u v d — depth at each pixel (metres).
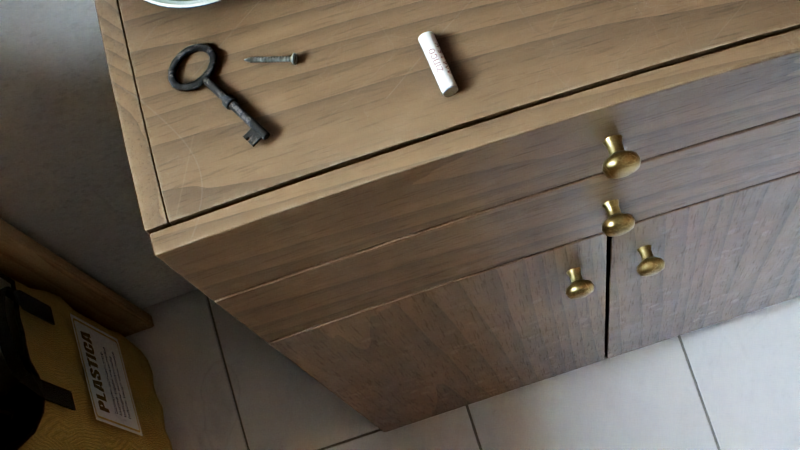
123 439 1.258
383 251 0.767
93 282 1.281
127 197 1.154
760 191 0.919
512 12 0.664
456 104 0.654
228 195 0.644
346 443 1.448
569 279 0.989
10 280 1.086
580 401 1.460
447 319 0.983
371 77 0.656
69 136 0.993
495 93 0.655
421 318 0.954
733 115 0.735
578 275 0.961
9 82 0.874
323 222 0.682
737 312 1.369
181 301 1.474
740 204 0.937
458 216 0.751
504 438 1.452
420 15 0.663
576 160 0.724
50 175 1.048
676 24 0.664
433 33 0.653
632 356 1.470
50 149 1.002
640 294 1.125
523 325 1.092
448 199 0.716
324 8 0.663
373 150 0.649
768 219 1.010
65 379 1.145
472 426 1.455
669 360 1.470
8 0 0.774
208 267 0.686
